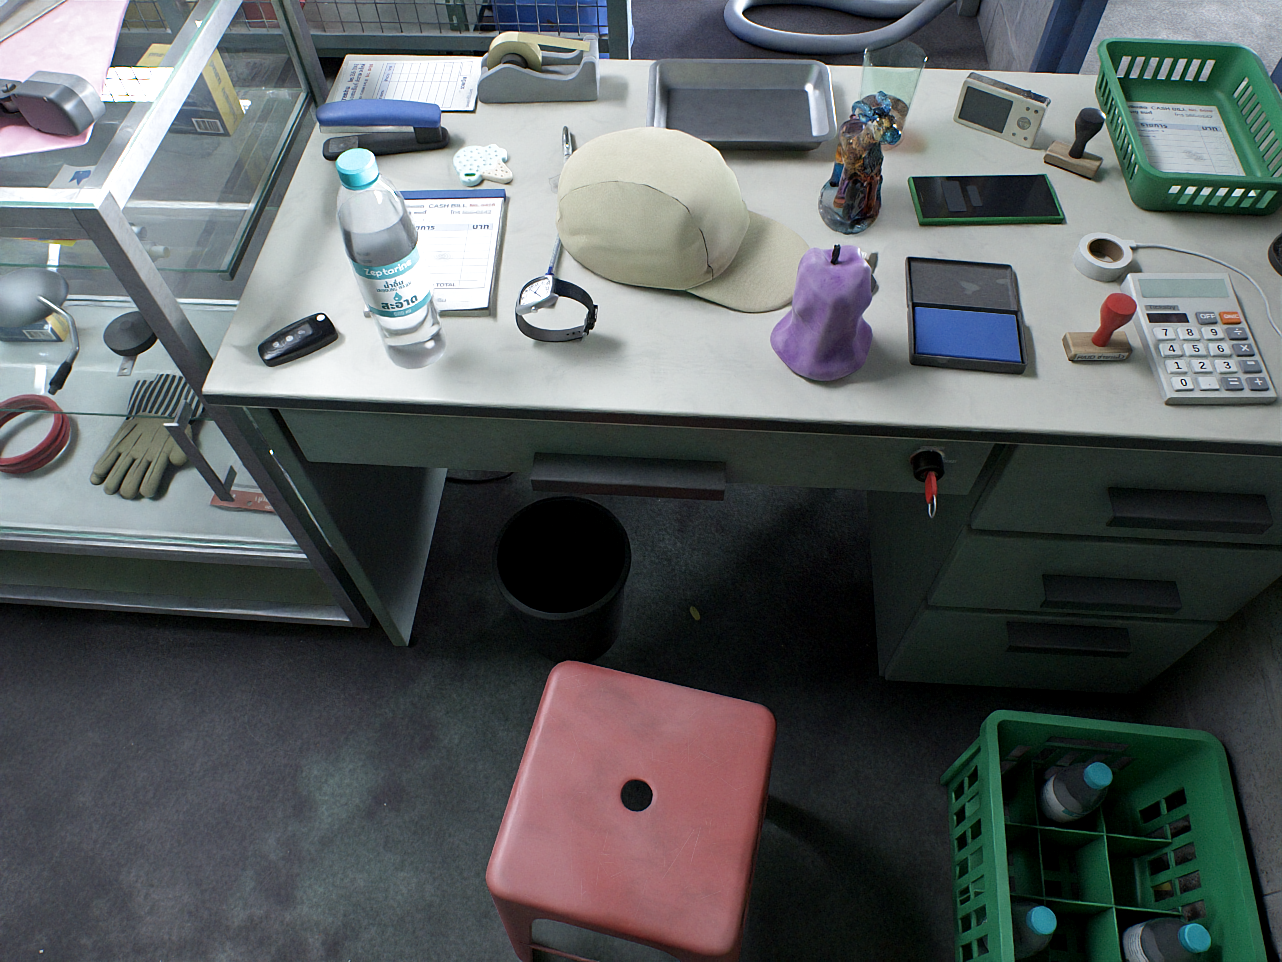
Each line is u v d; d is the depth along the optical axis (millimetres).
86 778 1442
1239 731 1187
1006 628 1234
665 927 895
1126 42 1083
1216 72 1100
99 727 1487
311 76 1183
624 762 986
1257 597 1166
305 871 1361
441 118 1120
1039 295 939
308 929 1317
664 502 1702
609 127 1103
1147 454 884
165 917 1328
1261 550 1022
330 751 1460
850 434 872
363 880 1353
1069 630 1207
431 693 1510
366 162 722
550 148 1083
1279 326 910
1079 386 873
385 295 808
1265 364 884
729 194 918
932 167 1051
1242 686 1187
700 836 943
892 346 905
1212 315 891
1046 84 1135
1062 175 1040
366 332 929
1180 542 1030
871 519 1587
